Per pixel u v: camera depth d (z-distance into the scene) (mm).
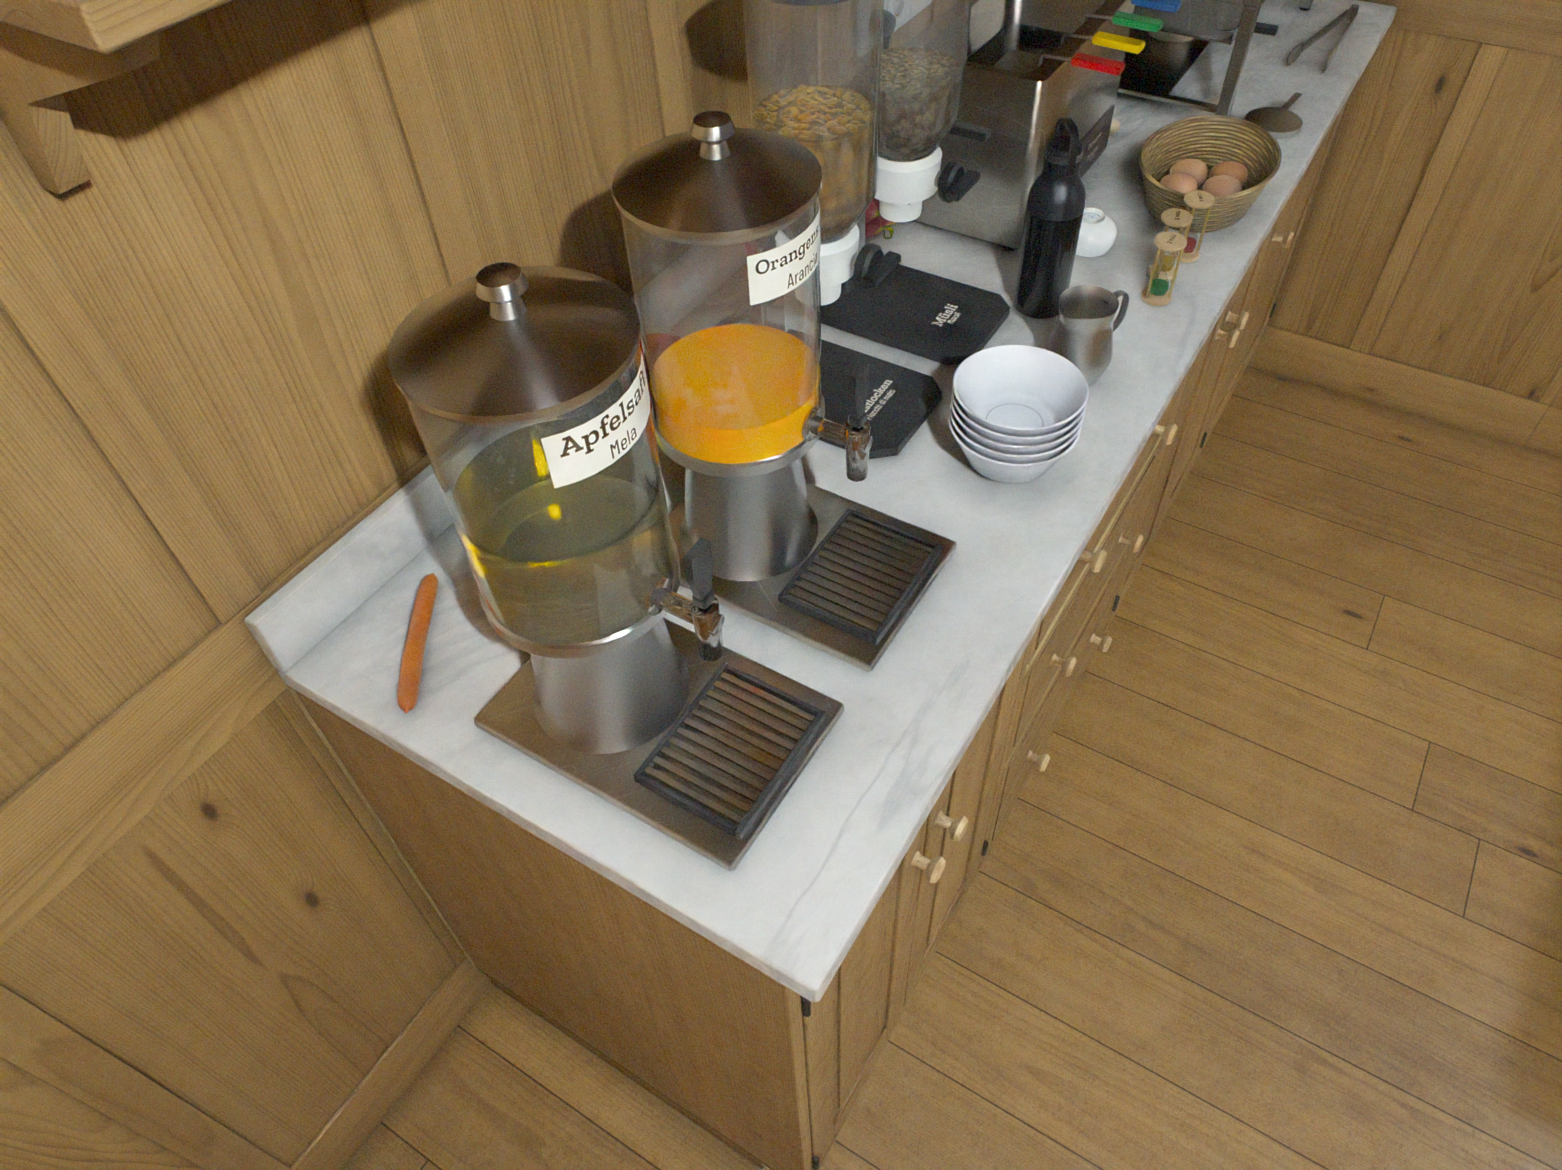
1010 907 1845
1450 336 2495
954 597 1139
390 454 1144
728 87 1418
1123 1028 1706
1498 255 2329
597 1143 1618
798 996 951
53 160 722
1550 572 2309
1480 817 1931
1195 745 2049
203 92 830
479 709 1061
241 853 1178
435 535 1215
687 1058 1298
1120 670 2171
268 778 1170
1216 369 2058
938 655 1088
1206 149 1700
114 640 943
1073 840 1925
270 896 1245
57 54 620
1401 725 2064
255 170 891
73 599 895
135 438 883
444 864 1300
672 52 1285
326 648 1119
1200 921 1818
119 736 977
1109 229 1542
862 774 999
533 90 1123
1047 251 1382
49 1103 1078
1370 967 1758
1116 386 1364
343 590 1123
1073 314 1355
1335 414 2672
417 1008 1625
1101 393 1356
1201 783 1994
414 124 1003
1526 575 2305
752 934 900
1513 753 2016
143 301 851
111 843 1015
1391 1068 1654
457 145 1064
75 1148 1131
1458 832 1912
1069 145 1304
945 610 1127
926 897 1390
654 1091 1636
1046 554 1176
